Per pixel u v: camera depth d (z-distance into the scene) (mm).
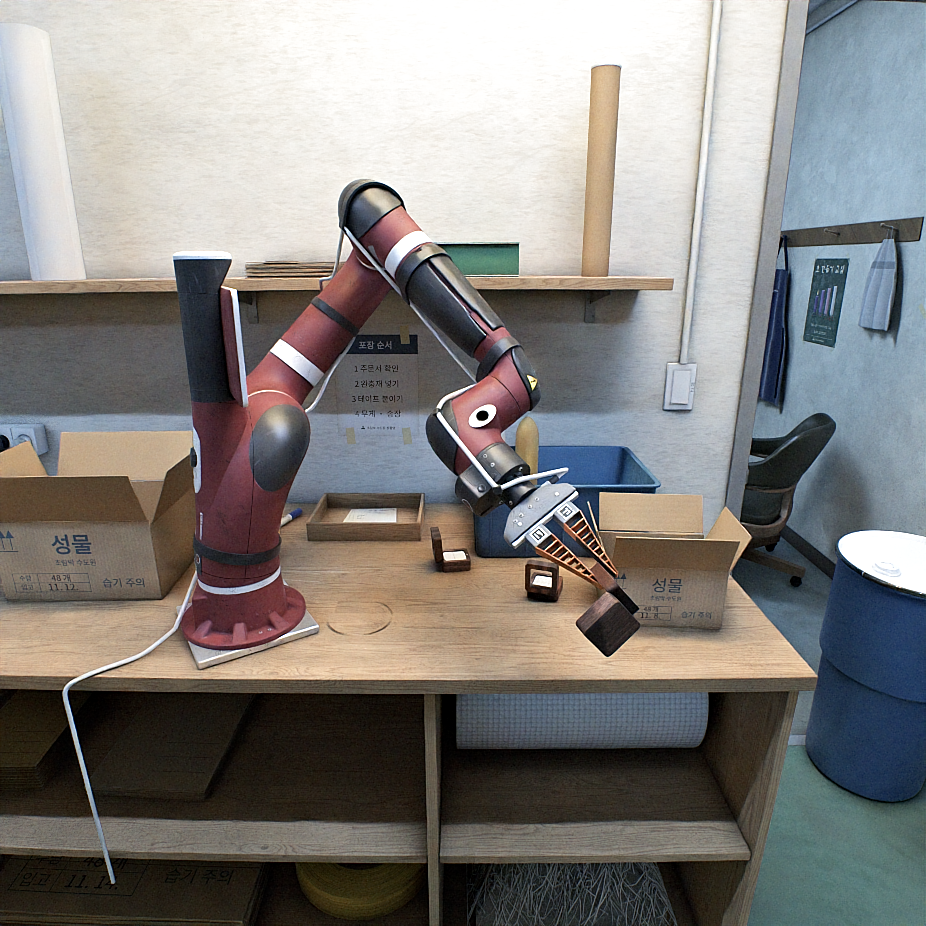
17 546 1114
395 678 938
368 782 1229
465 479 879
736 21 1313
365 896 1313
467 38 1327
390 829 1124
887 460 2591
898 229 2499
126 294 1493
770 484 2648
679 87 1354
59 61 1338
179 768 1229
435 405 1576
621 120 1375
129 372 1552
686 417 1584
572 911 1300
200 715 1379
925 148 2343
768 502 2805
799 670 948
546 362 1542
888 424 2584
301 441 990
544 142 1390
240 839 1101
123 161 1402
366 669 959
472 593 1183
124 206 1432
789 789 1771
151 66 1343
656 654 993
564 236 1451
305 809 1165
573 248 1460
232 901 1285
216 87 1356
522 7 1308
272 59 1339
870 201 2680
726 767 1182
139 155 1398
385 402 1572
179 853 1073
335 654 996
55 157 1270
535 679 936
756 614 1105
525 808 1168
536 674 946
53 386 1563
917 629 1513
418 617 1102
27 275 1479
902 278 2489
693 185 1416
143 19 1314
